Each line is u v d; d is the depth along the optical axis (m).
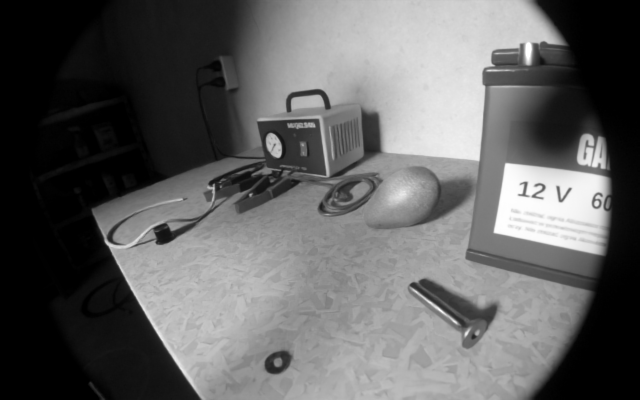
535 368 0.136
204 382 0.166
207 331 0.208
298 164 0.512
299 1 0.597
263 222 0.375
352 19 0.534
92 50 1.777
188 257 0.317
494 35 0.384
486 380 0.140
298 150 0.495
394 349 0.173
